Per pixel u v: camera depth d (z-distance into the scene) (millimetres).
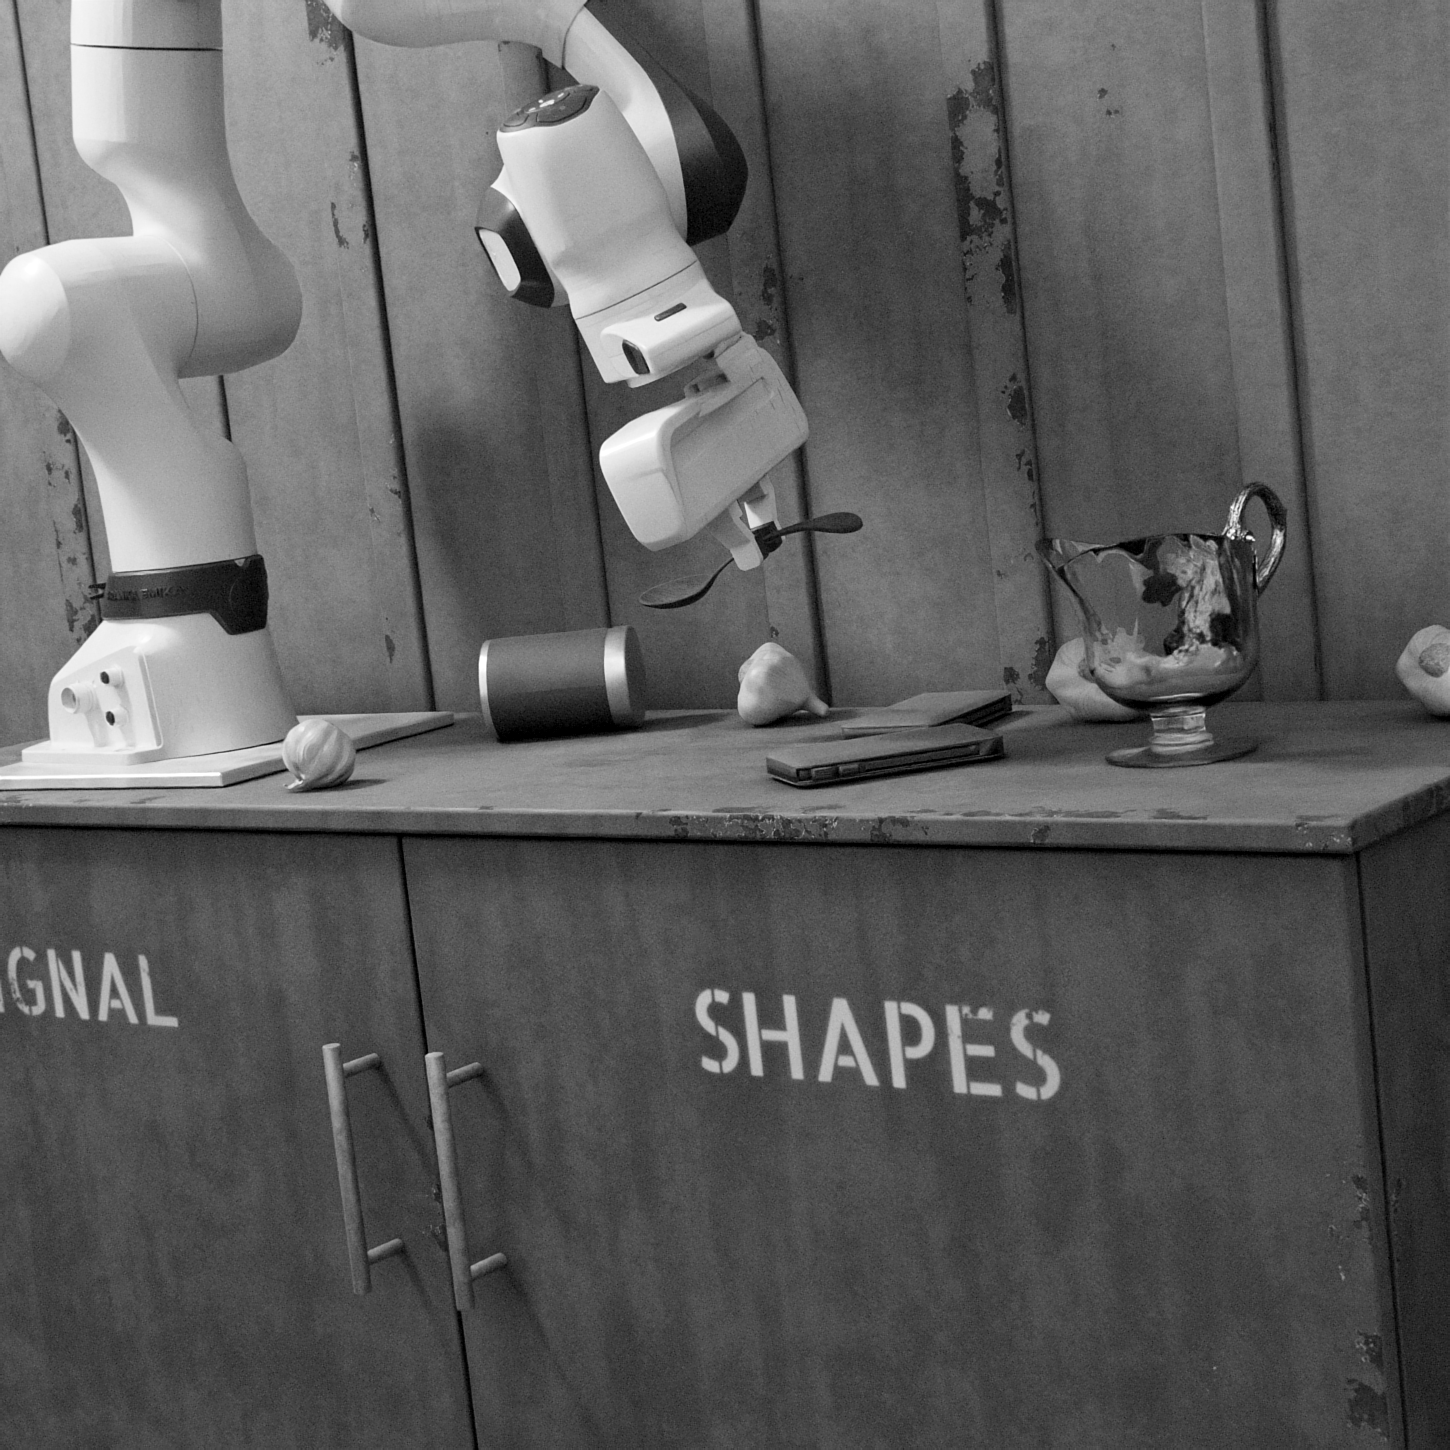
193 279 2146
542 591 2283
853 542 2094
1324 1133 1500
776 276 2089
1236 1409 1561
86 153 2120
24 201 2567
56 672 2661
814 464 2103
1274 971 1502
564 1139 1831
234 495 2174
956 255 2000
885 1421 1710
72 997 2106
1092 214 1931
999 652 2034
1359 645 1866
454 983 1867
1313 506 1869
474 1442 1931
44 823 2077
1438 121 1775
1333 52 1809
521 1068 1843
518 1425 1900
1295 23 1821
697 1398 1799
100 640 2194
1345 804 1495
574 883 1789
